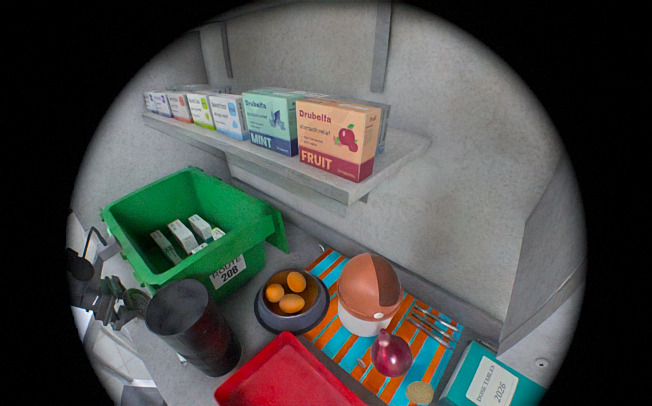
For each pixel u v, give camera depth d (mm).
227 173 902
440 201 419
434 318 521
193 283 366
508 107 269
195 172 666
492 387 386
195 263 409
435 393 415
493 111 286
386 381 433
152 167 672
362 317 417
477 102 293
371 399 411
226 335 393
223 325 383
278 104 251
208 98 343
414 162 411
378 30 312
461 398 376
